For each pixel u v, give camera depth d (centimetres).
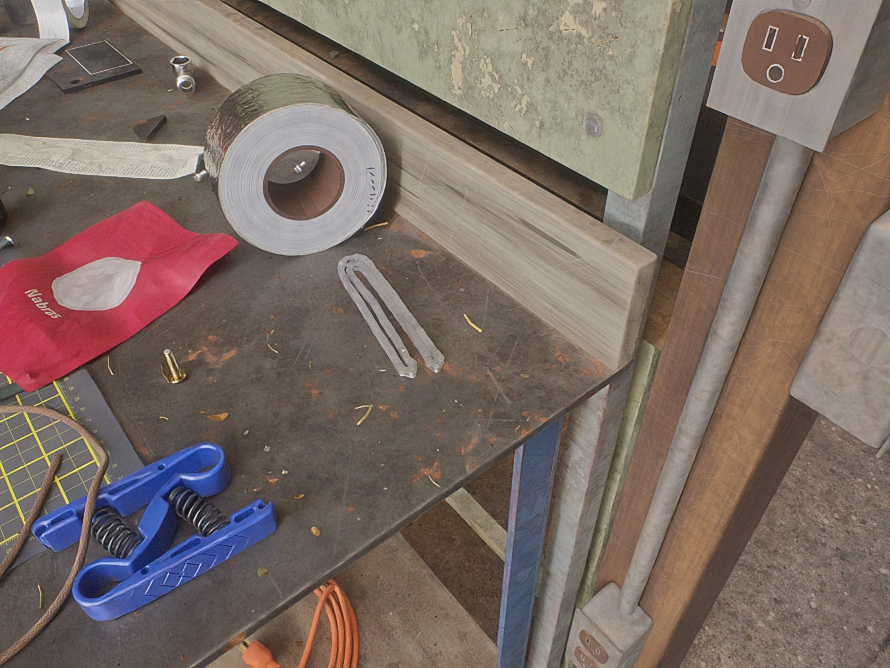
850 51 25.5
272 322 56.5
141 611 39.2
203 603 39.5
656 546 56.5
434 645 100.7
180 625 38.6
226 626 38.5
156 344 54.8
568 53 44.6
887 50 26.9
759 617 125.4
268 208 58.5
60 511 41.1
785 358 40.0
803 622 124.7
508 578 74.1
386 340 54.0
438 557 134.7
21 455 46.9
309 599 106.1
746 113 29.8
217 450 44.3
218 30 82.3
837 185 33.2
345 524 43.0
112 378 52.2
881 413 35.1
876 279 32.3
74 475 45.6
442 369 52.5
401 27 57.4
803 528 138.3
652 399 51.0
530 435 48.3
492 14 48.4
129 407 50.1
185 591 40.0
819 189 34.0
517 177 53.3
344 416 49.3
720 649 121.4
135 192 71.1
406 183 63.6
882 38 26.0
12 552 41.1
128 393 51.1
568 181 72.5
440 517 141.1
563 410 49.6
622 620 64.6
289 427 48.6
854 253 34.1
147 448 47.4
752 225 35.6
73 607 39.4
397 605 105.3
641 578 60.2
